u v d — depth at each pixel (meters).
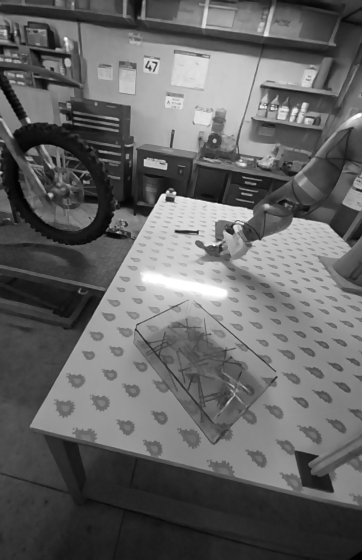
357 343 0.813
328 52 2.547
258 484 0.475
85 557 0.869
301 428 0.561
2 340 1.546
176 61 2.812
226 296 0.930
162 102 3.067
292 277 1.107
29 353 1.496
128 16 2.410
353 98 2.719
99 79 3.048
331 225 3.289
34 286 1.994
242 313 0.862
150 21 2.426
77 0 2.446
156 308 0.827
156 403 0.566
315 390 0.647
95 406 0.543
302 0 2.220
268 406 0.594
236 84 2.833
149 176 3.229
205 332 0.726
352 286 1.076
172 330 0.737
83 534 0.915
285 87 2.593
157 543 0.921
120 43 2.813
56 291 1.980
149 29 2.699
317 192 0.879
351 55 2.526
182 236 1.305
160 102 3.071
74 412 0.527
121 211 3.522
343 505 0.469
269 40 2.427
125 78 2.988
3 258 1.443
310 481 0.470
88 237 1.508
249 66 2.723
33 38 2.798
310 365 0.713
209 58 2.745
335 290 1.065
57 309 1.685
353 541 0.821
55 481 1.028
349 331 0.857
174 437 0.512
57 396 0.550
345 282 1.097
